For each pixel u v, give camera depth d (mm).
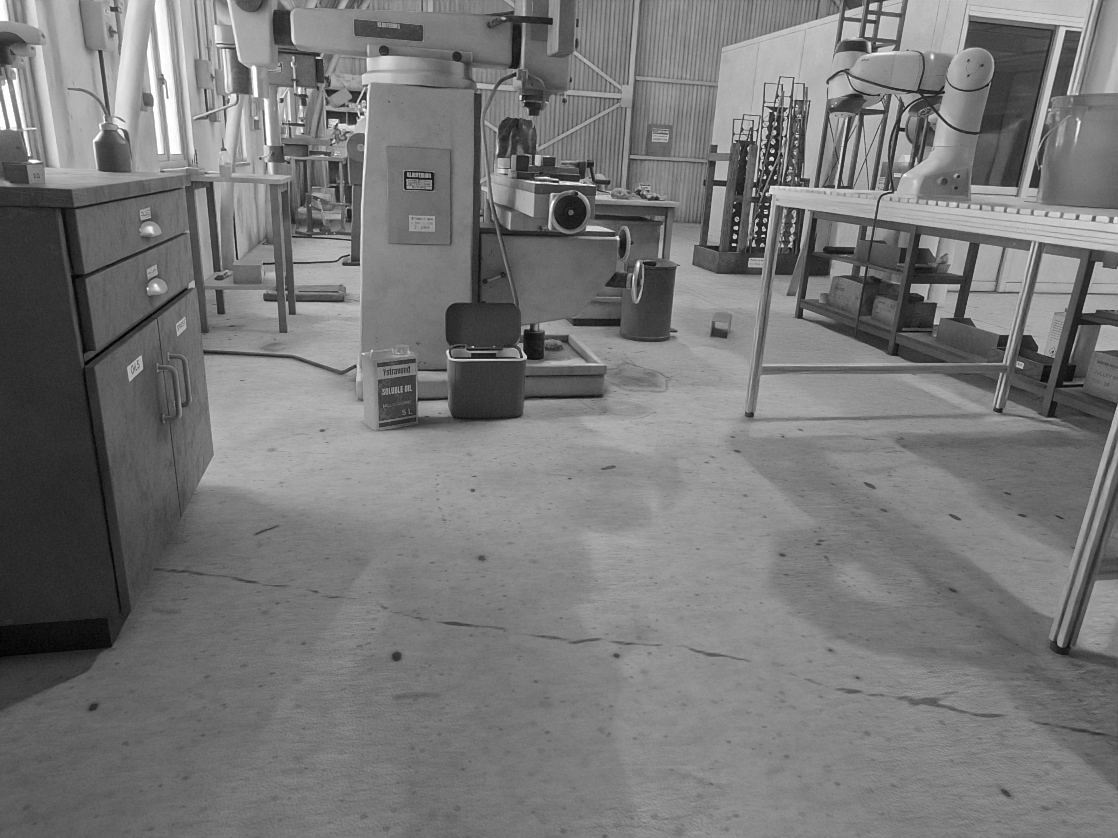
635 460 2606
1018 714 1456
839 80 2240
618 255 3461
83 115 3143
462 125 2900
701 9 12668
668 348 4228
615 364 3835
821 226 7797
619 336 4459
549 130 12595
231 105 4780
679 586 1839
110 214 1423
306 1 7163
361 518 2096
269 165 4811
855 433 2994
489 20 2913
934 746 1363
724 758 1310
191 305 2024
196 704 1372
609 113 12731
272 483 2285
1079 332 3424
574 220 2692
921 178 2110
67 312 1285
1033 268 3157
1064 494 2506
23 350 1288
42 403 1322
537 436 2784
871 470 2626
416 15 2852
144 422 1595
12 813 1134
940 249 5909
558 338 3778
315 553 1903
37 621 1442
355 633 1597
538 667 1519
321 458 2487
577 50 12302
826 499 2373
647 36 12612
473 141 2934
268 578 1783
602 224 4500
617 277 3283
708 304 5653
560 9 2691
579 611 1716
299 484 2287
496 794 1212
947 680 1544
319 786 1210
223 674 1453
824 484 2487
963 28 6085
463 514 2150
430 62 2817
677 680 1502
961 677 1556
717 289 6375
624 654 1573
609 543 2029
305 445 2589
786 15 12999
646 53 12693
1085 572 1579
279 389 3169
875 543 2105
